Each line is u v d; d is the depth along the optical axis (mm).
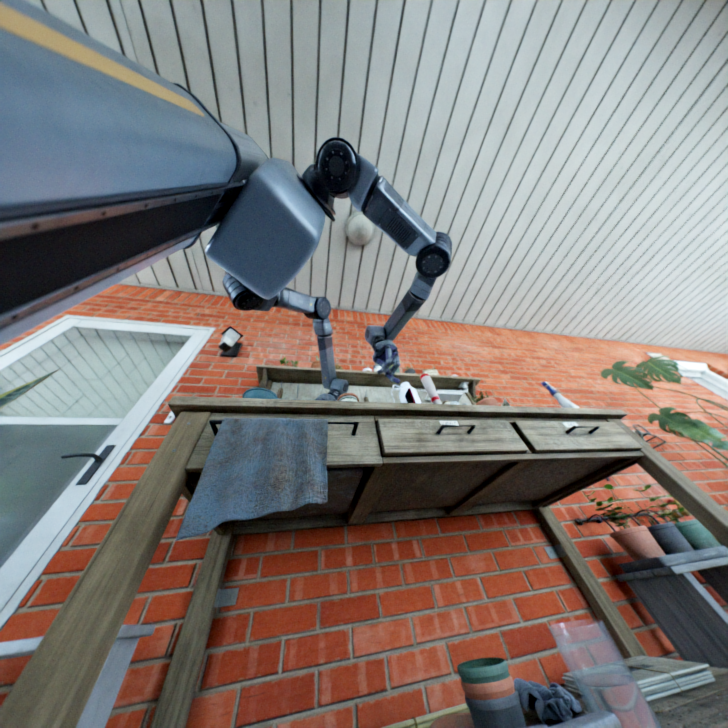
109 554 355
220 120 1443
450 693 660
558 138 1684
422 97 1470
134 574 350
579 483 905
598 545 1052
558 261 2334
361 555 865
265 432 507
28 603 647
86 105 149
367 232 1862
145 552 371
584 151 1753
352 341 1980
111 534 373
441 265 667
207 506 384
